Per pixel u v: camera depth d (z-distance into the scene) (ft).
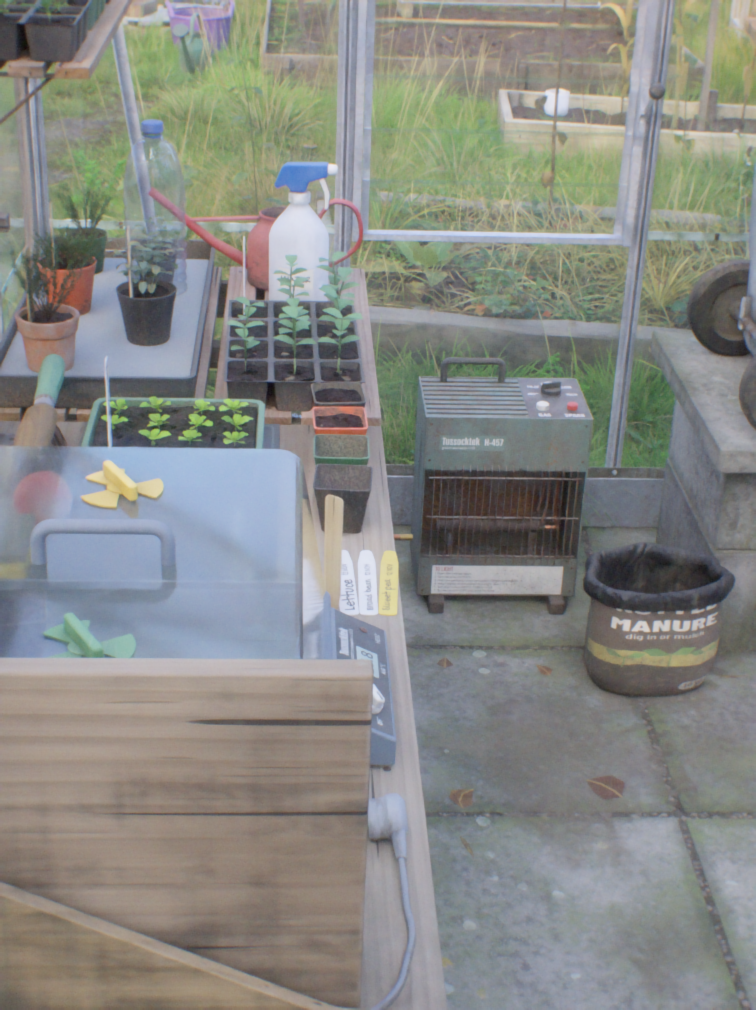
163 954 3.112
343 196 10.665
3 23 6.541
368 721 2.987
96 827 3.074
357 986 3.291
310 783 3.047
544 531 11.216
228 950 3.232
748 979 7.623
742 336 10.502
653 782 8.999
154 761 3.008
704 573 9.874
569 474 10.857
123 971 3.125
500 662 10.080
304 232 8.239
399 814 4.532
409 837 4.618
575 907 8.037
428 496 10.954
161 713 2.958
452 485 10.922
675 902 8.097
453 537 10.786
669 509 11.122
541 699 9.717
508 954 7.717
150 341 7.686
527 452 10.174
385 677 5.143
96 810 3.055
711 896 8.159
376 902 4.363
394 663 5.457
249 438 6.709
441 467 10.177
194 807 3.062
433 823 8.603
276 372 7.432
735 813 8.784
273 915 3.194
